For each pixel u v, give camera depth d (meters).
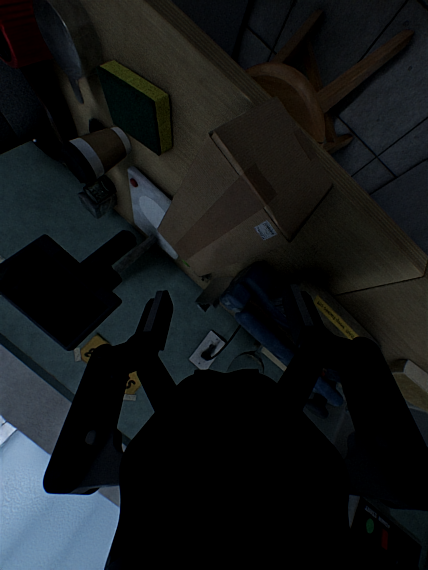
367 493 0.064
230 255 0.235
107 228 0.662
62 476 0.070
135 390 0.572
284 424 0.069
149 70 0.238
